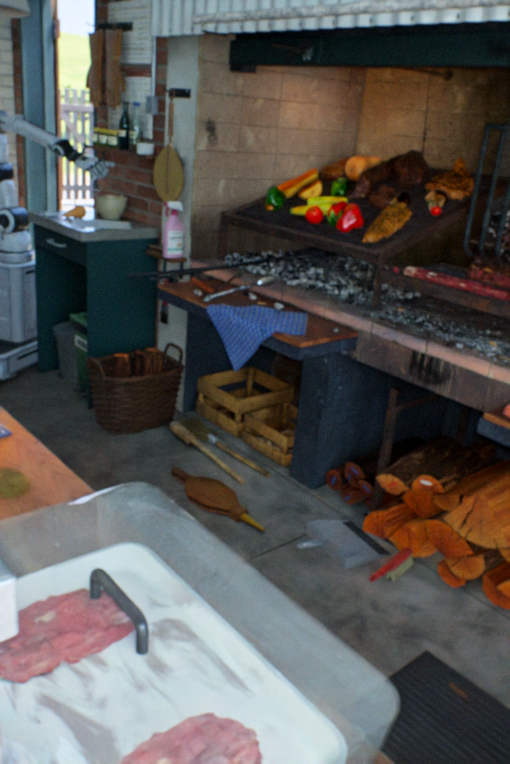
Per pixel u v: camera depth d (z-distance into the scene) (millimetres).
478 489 2386
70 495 1035
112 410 3182
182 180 3081
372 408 3001
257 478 2957
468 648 2087
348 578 2360
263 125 3255
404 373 2386
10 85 4353
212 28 2710
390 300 2792
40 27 4211
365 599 2263
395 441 3215
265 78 3174
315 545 2446
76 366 3739
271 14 2349
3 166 3504
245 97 3137
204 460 3068
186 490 2748
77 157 3284
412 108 3386
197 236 3220
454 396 2244
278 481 2947
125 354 3231
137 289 3422
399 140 3477
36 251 3632
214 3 2678
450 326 2469
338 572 2387
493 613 2250
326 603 2228
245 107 3155
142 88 3279
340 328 2560
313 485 2910
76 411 3442
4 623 274
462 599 2304
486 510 2073
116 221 3443
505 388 2097
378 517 2552
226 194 3248
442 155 3305
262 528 2553
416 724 1798
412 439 3036
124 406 3159
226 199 3258
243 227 3111
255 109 3194
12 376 3708
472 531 2125
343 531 2620
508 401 2097
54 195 4619
